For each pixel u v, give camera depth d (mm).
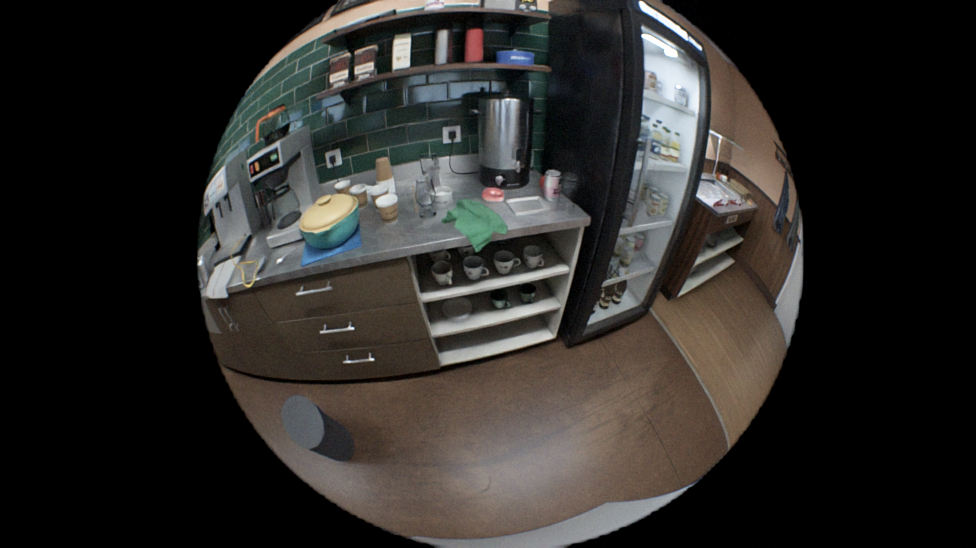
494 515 667
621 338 1566
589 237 1124
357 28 515
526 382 1353
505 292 1294
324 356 1000
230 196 658
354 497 567
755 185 1647
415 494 734
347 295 847
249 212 821
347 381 1243
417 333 1076
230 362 765
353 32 544
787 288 1185
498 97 902
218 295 518
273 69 477
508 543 351
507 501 752
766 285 1651
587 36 693
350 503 492
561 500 733
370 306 911
